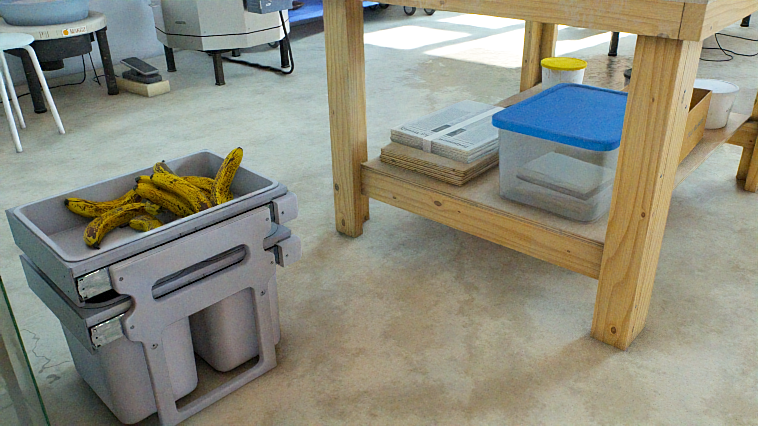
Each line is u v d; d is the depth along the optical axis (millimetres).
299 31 5019
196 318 1457
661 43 1245
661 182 1376
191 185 1350
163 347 1331
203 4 3480
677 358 1524
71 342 1412
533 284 1815
